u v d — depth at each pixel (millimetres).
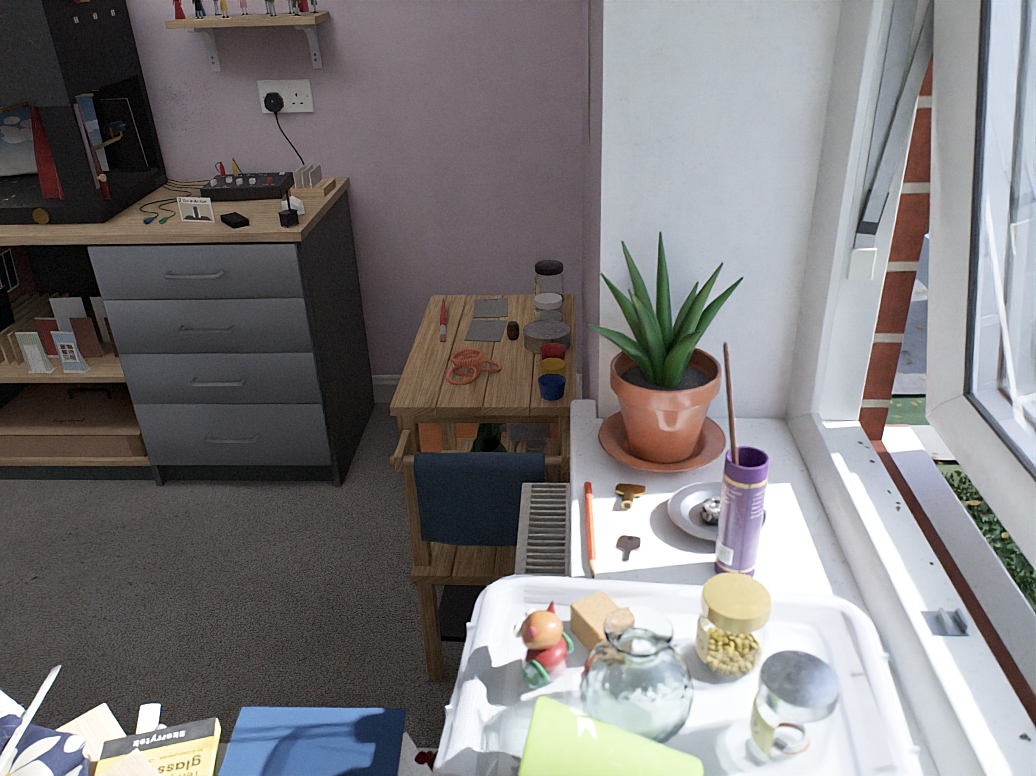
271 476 2373
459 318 1695
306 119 2341
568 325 1572
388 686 1717
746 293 823
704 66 725
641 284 750
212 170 2426
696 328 771
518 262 2510
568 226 2448
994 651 635
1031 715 584
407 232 2484
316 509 2254
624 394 772
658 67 727
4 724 746
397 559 2064
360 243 2508
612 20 711
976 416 739
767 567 681
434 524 1425
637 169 770
